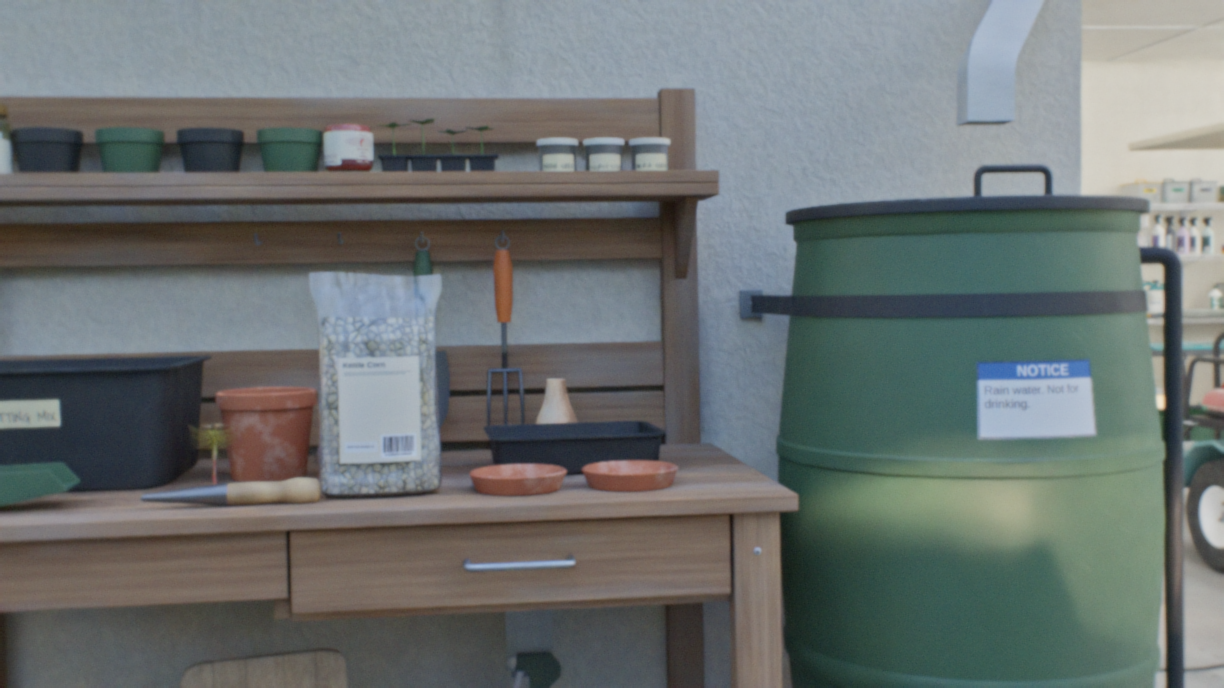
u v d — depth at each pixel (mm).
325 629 2244
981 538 1748
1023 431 1745
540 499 1683
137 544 1621
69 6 2161
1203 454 5437
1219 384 5977
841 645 1864
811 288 1927
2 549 1603
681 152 2237
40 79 2160
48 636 2192
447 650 2269
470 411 2216
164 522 1600
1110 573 1780
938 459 1760
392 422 1701
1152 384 1880
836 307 1864
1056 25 2356
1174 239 9542
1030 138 2358
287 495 1675
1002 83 2029
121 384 1812
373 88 2222
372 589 1655
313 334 2224
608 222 2231
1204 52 9407
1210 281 9816
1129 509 1797
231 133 2051
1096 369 1777
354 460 1695
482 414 2218
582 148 2266
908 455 1778
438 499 1698
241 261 2164
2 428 1800
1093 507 1764
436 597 1665
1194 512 5416
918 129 2334
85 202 2040
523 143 2220
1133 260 1861
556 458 1885
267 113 2160
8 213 2162
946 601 1765
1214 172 9789
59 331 2177
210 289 2202
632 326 2287
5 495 1649
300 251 2174
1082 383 1766
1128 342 1820
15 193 1977
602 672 2302
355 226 2183
